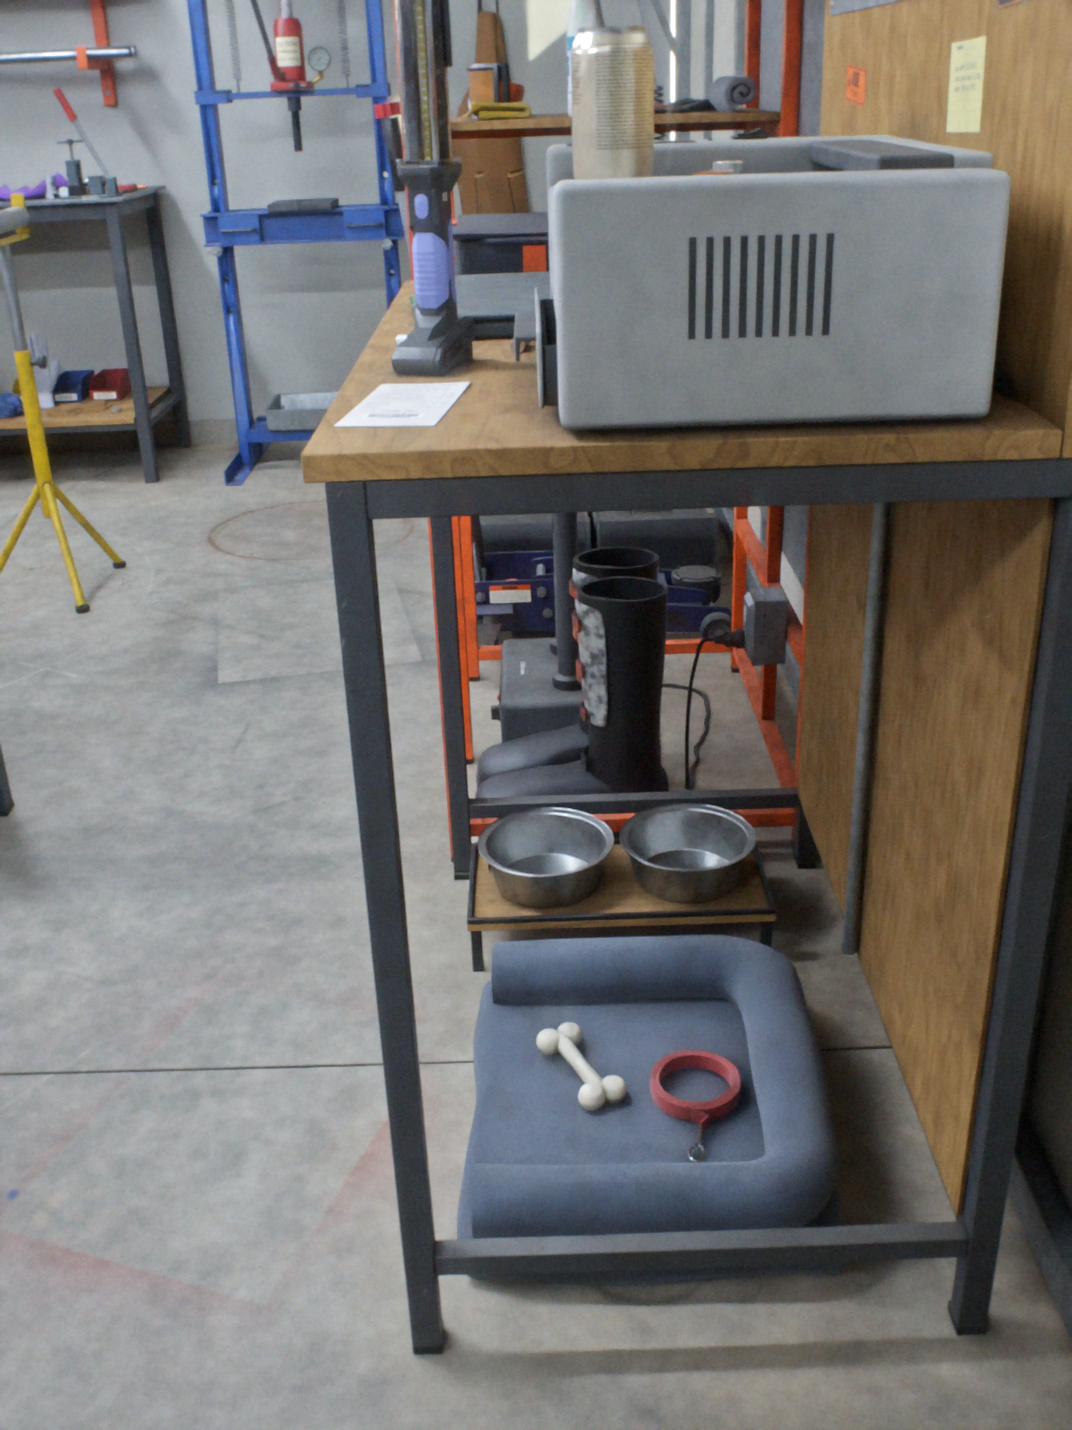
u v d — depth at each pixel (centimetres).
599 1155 155.8
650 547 332.0
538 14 445.9
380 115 273.2
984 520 120.9
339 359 492.1
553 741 244.4
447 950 204.9
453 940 207.2
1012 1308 141.8
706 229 95.2
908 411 100.7
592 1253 133.9
